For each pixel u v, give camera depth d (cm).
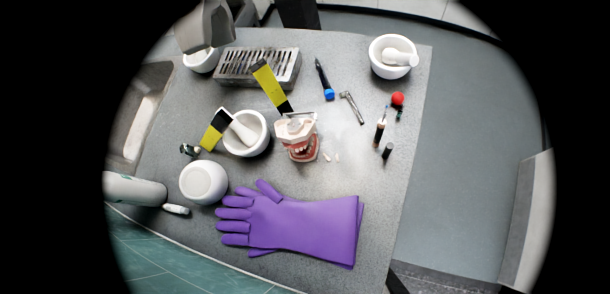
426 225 123.1
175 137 47.4
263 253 39.2
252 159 43.6
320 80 44.7
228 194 43.0
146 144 48.5
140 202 38.3
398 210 38.2
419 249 121.4
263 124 38.8
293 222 38.4
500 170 122.3
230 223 39.8
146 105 74.1
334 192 40.2
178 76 50.9
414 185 127.9
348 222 37.1
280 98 38.1
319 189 40.7
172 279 27.5
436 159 128.7
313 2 60.2
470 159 125.9
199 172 37.6
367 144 41.0
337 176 40.7
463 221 120.6
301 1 54.1
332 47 45.9
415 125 40.4
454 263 117.3
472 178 123.9
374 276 36.8
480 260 115.5
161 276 27.0
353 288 36.9
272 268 39.3
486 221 118.7
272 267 39.4
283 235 38.0
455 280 115.4
